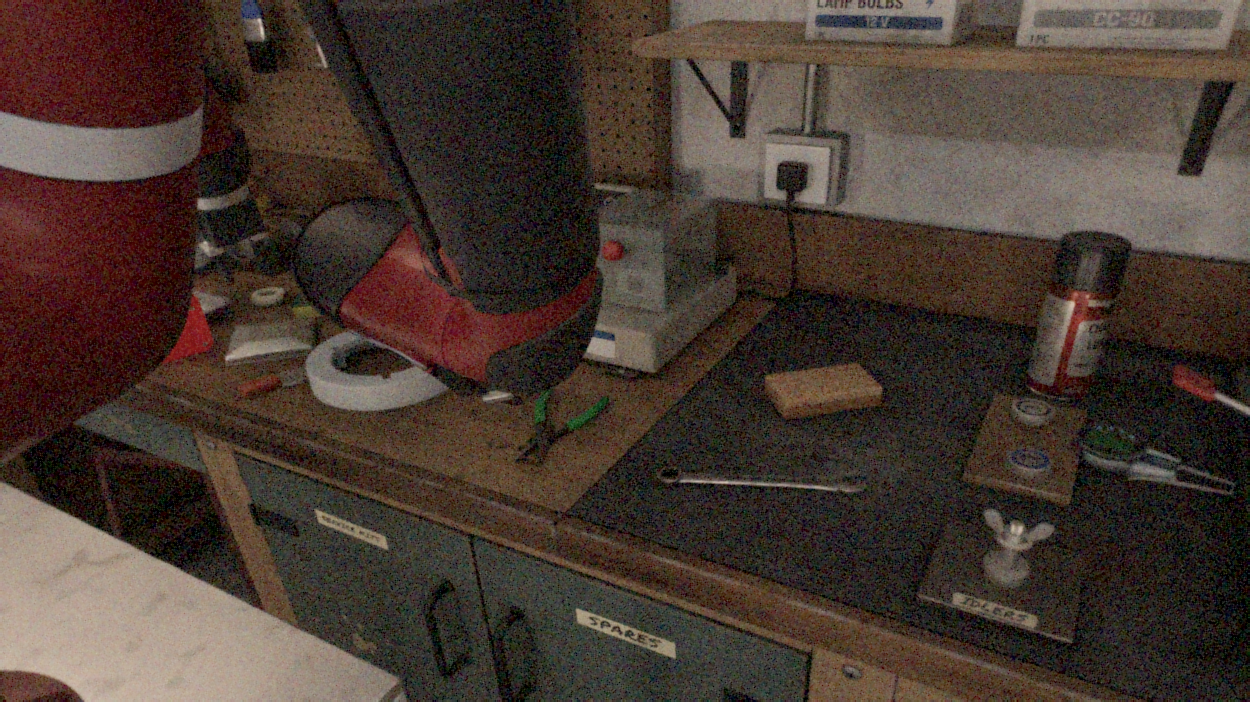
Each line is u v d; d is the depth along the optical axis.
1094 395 0.938
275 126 1.545
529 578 0.880
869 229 1.126
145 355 0.466
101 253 0.421
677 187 1.271
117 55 0.366
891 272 1.142
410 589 1.013
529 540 0.802
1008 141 1.021
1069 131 0.984
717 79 1.156
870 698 0.723
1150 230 0.996
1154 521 0.744
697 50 0.923
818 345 1.068
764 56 0.892
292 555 1.120
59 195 0.398
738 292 1.225
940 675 0.636
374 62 0.282
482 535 0.887
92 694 0.591
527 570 0.874
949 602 0.652
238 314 1.218
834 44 0.870
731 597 0.705
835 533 0.745
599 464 0.851
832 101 1.097
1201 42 0.752
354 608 1.111
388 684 0.589
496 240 0.360
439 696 1.123
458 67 0.282
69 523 0.765
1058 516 0.756
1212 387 0.765
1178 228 0.981
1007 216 1.065
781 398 0.909
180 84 0.400
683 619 0.791
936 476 0.815
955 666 0.625
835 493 0.797
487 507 0.808
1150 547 0.715
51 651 0.628
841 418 0.914
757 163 1.190
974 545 0.708
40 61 0.356
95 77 0.367
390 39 0.272
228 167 0.926
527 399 0.972
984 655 0.618
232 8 1.448
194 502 2.011
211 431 0.999
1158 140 0.947
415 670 1.118
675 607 0.795
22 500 0.799
